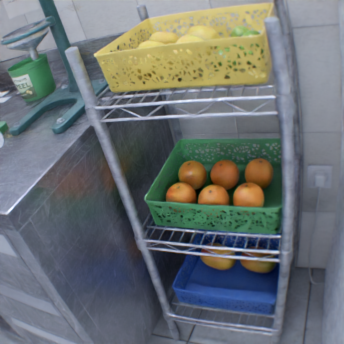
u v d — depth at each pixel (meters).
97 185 0.752
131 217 0.797
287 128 0.489
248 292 0.935
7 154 0.748
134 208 0.789
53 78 1.039
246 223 0.738
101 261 0.765
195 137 1.056
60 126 0.738
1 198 0.596
